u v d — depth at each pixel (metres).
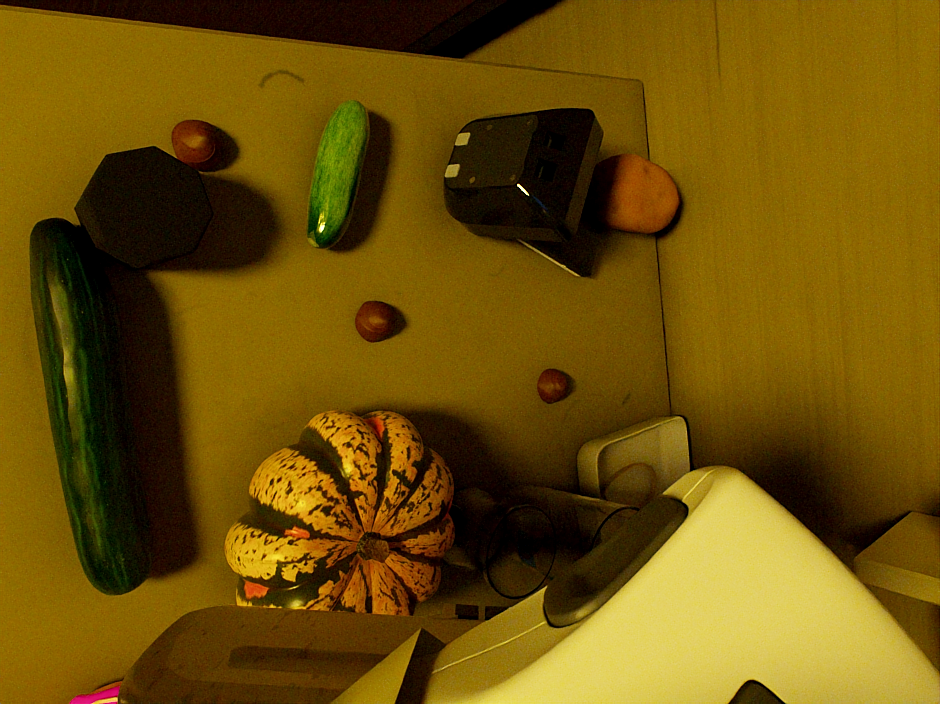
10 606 0.331
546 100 0.549
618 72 0.653
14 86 0.329
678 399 0.658
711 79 0.575
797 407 0.560
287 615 0.211
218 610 0.211
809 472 0.561
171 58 0.373
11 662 0.332
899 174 0.471
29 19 0.332
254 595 0.346
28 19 0.332
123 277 0.360
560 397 0.547
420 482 0.380
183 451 0.380
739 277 0.584
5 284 0.328
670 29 0.599
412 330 0.473
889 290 0.488
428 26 0.709
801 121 0.520
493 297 0.518
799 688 0.098
